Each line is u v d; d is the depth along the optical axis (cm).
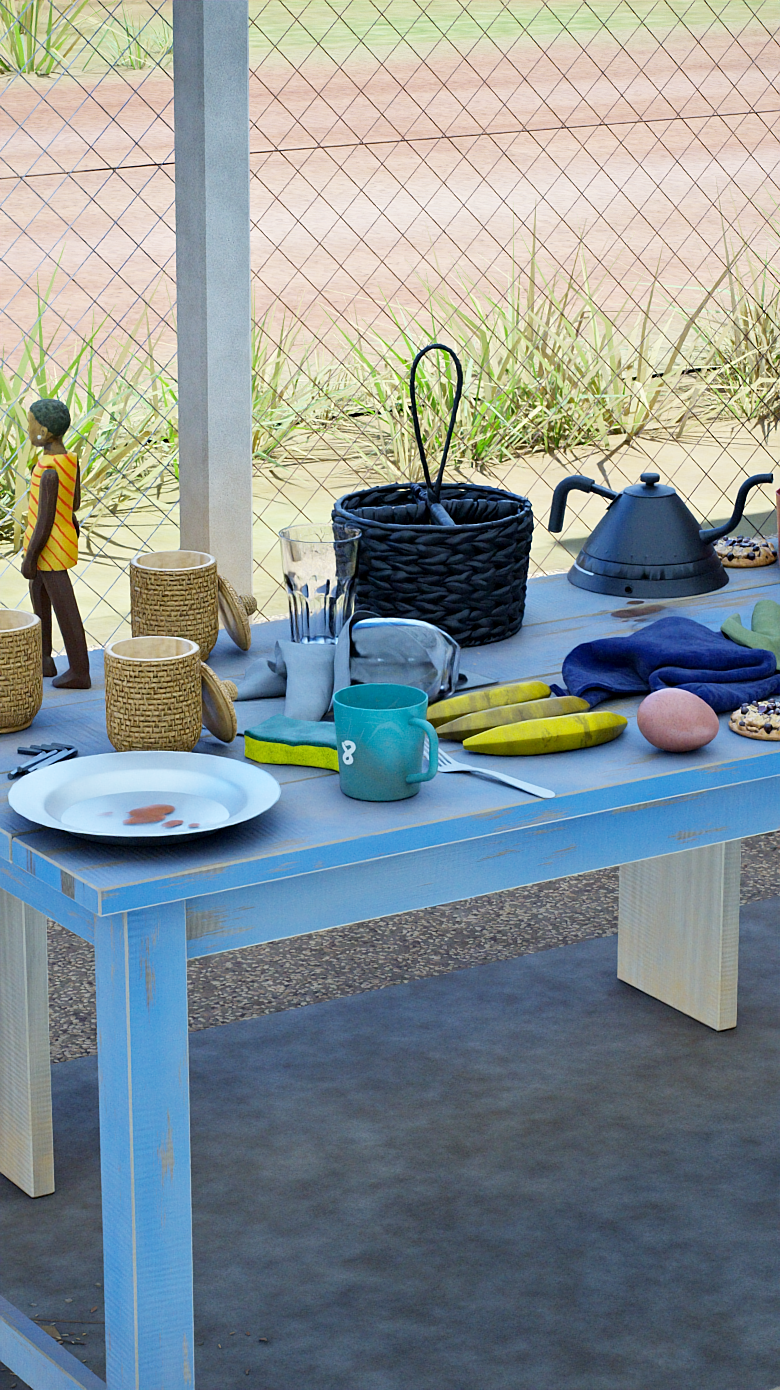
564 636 367.6
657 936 466.5
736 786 336.3
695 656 345.1
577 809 317.7
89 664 349.0
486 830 312.6
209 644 356.7
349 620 340.9
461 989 472.7
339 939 492.4
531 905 505.8
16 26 1514.2
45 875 300.3
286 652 342.8
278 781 320.0
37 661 333.5
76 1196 409.0
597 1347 372.2
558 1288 385.7
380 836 306.4
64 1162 418.3
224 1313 379.9
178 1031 305.6
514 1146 422.6
